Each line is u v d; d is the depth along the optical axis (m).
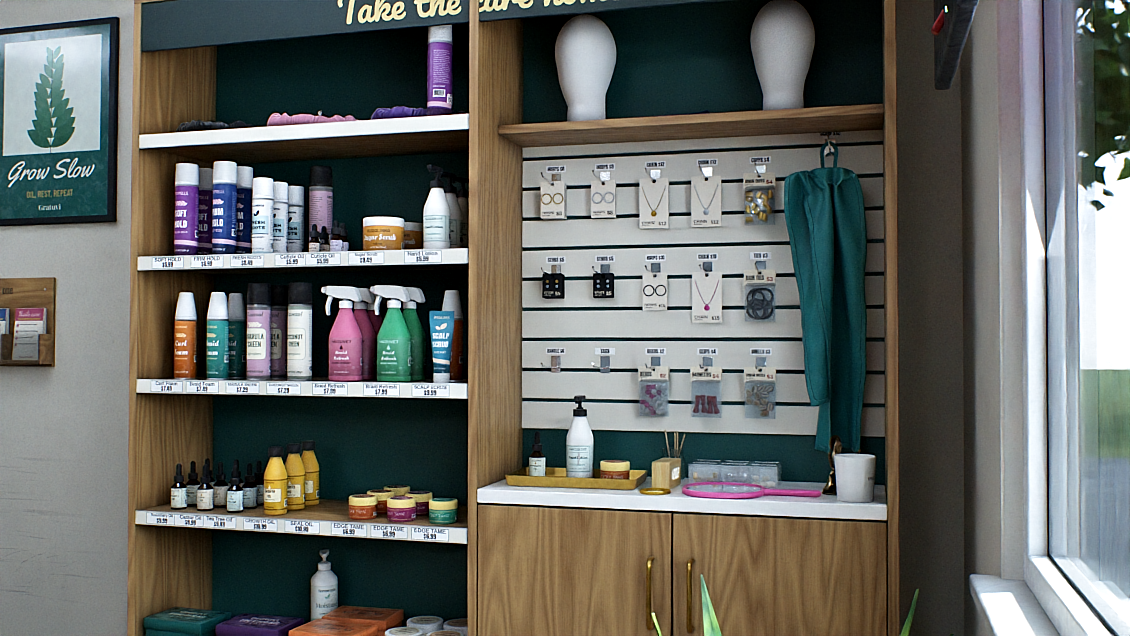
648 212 2.549
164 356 2.701
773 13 2.327
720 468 2.522
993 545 1.830
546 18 2.666
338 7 2.469
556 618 2.289
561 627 2.285
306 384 2.465
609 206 2.576
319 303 2.822
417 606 2.726
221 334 2.590
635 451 2.579
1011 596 1.601
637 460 2.577
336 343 2.493
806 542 2.148
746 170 2.510
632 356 2.576
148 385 2.584
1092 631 1.221
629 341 2.580
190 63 2.809
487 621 2.332
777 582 2.162
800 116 2.298
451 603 2.701
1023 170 1.691
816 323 2.350
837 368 2.423
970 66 2.189
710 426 2.521
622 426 2.579
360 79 2.804
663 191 2.540
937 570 2.408
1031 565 1.624
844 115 2.277
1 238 3.147
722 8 2.544
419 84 2.757
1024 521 1.697
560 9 2.321
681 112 2.566
